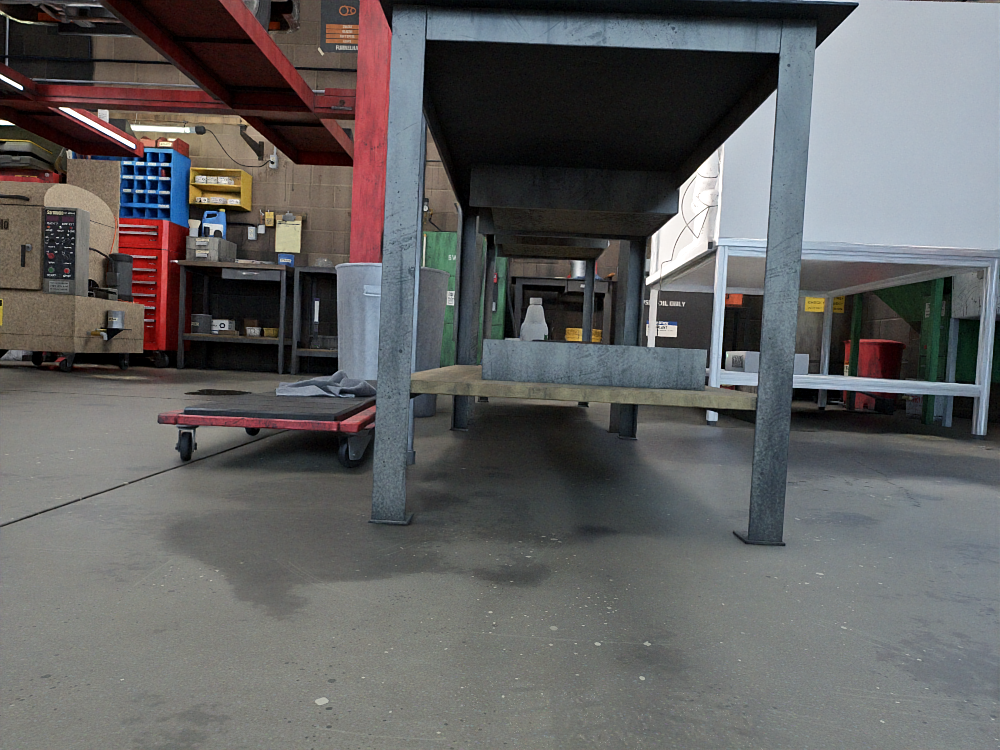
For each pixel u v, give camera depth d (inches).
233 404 58.14
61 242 168.87
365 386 73.70
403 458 39.91
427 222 235.10
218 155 235.95
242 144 235.59
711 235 142.52
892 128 109.80
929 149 109.71
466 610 27.27
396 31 38.93
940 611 29.85
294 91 154.41
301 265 236.76
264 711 19.10
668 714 20.02
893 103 109.64
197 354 238.91
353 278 100.23
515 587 30.23
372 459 62.56
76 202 180.78
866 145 110.07
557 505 47.18
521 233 87.71
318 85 234.13
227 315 238.09
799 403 196.70
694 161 63.05
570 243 123.80
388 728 18.55
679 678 22.32
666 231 173.21
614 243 233.91
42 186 171.16
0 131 237.45
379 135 156.64
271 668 21.63
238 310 237.93
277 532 37.08
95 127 180.97
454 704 19.98
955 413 168.12
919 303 151.71
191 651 22.53
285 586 28.95
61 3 139.77
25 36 235.94
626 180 70.75
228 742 17.55
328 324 237.41
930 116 109.50
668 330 207.96
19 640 22.71
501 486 52.91
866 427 124.87
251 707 19.27
